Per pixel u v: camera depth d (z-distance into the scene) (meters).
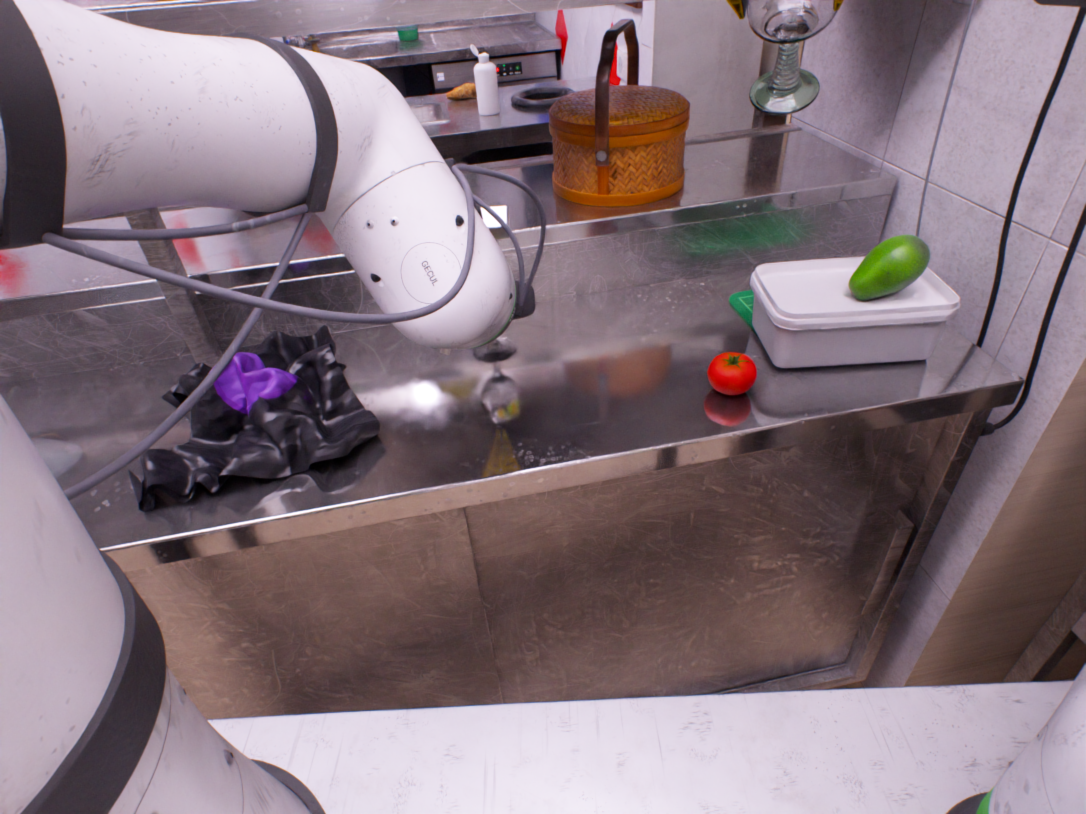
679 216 0.985
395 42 3.339
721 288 1.024
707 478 0.861
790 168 1.077
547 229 0.955
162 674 0.155
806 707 0.586
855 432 0.789
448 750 0.576
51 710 0.120
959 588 1.063
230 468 0.705
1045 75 0.773
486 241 0.470
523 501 0.819
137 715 0.141
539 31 3.282
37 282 0.903
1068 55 0.693
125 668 0.139
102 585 0.141
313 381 0.829
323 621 0.846
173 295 0.855
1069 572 1.102
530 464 0.729
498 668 1.038
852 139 1.128
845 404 0.777
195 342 0.900
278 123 0.369
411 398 0.843
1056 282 0.758
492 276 0.462
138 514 0.706
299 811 0.239
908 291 0.833
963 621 1.137
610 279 1.029
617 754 0.564
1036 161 0.801
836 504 0.952
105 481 0.753
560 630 1.009
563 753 0.567
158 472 0.696
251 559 0.753
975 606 1.112
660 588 0.993
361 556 0.787
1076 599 0.886
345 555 0.780
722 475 0.864
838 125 1.159
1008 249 0.860
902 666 1.248
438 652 0.939
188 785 0.166
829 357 0.822
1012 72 0.814
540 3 0.733
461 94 2.297
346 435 0.735
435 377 0.878
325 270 0.926
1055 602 1.160
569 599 0.964
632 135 0.928
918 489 0.968
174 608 0.777
